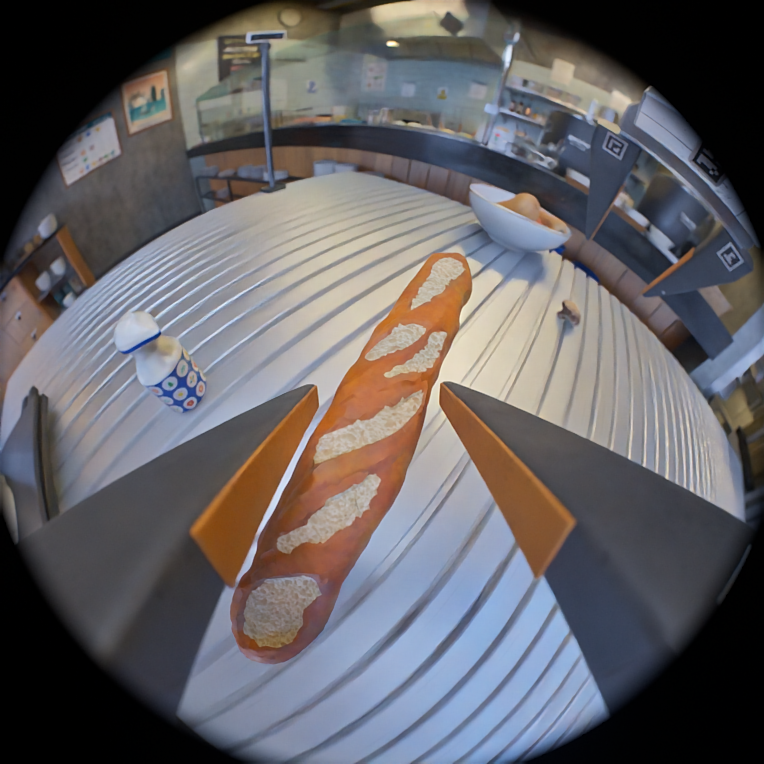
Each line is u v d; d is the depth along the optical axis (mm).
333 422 89
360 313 273
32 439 82
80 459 131
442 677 97
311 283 295
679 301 340
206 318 253
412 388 98
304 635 55
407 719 71
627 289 566
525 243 373
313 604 61
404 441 89
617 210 364
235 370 217
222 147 1005
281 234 369
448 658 107
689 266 82
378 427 90
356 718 70
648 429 235
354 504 77
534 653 102
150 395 189
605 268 588
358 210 450
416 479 185
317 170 893
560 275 422
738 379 400
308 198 487
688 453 219
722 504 154
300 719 63
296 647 52
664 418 258
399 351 106
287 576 64
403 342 108
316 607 61
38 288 587
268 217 414
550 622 118
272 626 56
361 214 446
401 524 165
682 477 194
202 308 258
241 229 382
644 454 213
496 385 241
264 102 296
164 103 640
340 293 288
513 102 1233
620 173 86
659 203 357
